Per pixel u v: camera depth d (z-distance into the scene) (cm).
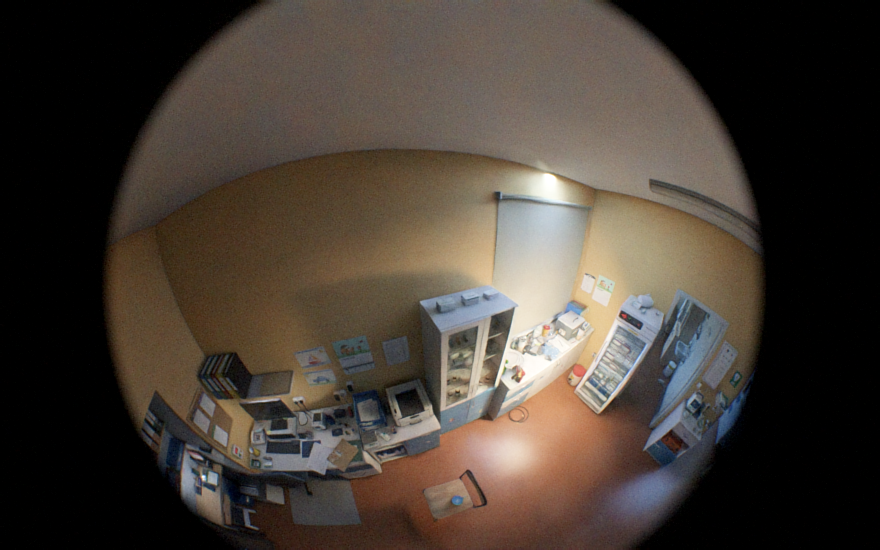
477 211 148.4
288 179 87.5
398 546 70.2
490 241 165.2
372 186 111.7
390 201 120.4
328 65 19.2
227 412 90.6
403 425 156.5
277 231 96.8
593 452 137.2
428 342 156.0
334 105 38.2
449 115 57.1
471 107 48.9
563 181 173.4
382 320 154.2
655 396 160.2
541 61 18.2
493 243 167.4
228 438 73.1
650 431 113.6
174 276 59.0
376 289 141.6
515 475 144.4
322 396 160.9
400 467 164.8
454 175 129.1
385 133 74.5
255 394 103.6
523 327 241.2
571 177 166.6
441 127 71.0
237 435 88.2
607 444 137.7
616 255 199.9
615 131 35.4
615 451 121.9
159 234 39.5
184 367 57.6
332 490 122.1
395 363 177.2
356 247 123.7
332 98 33.8
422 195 126.9
